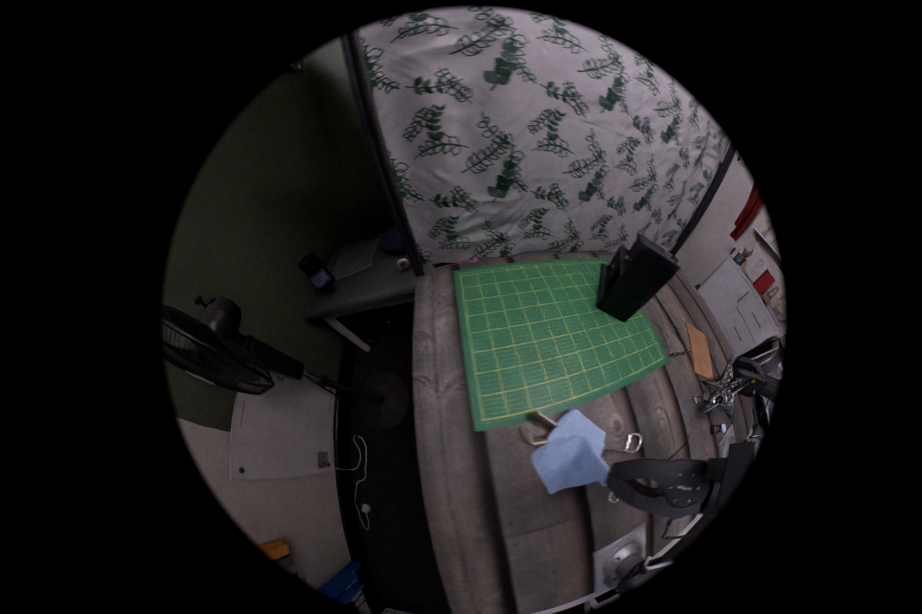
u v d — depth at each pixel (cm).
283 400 47.1
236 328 20.1
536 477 24.3
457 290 49.2
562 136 25.3
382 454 81.5
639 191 34.3
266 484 21.6
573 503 19.9
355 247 96.2
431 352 40.0
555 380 34.2
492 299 46.7
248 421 26.4
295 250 67.1
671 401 26.3
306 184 65.2
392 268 78.8
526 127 23.6
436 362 38.6
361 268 81.1
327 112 50.3
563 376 34.5
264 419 34.0
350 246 98.2
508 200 39.5
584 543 13.7
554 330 40.6
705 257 92.2
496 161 30.7
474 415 31.8
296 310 68.8
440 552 15.8
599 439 25.5
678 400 25.8
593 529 15.3
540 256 56.1
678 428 21.9
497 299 46.6
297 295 70.1
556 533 16.7
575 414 29.0
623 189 35.1
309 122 44.2
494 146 27.6
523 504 21.5
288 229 59.4
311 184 69.8
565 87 14.4
